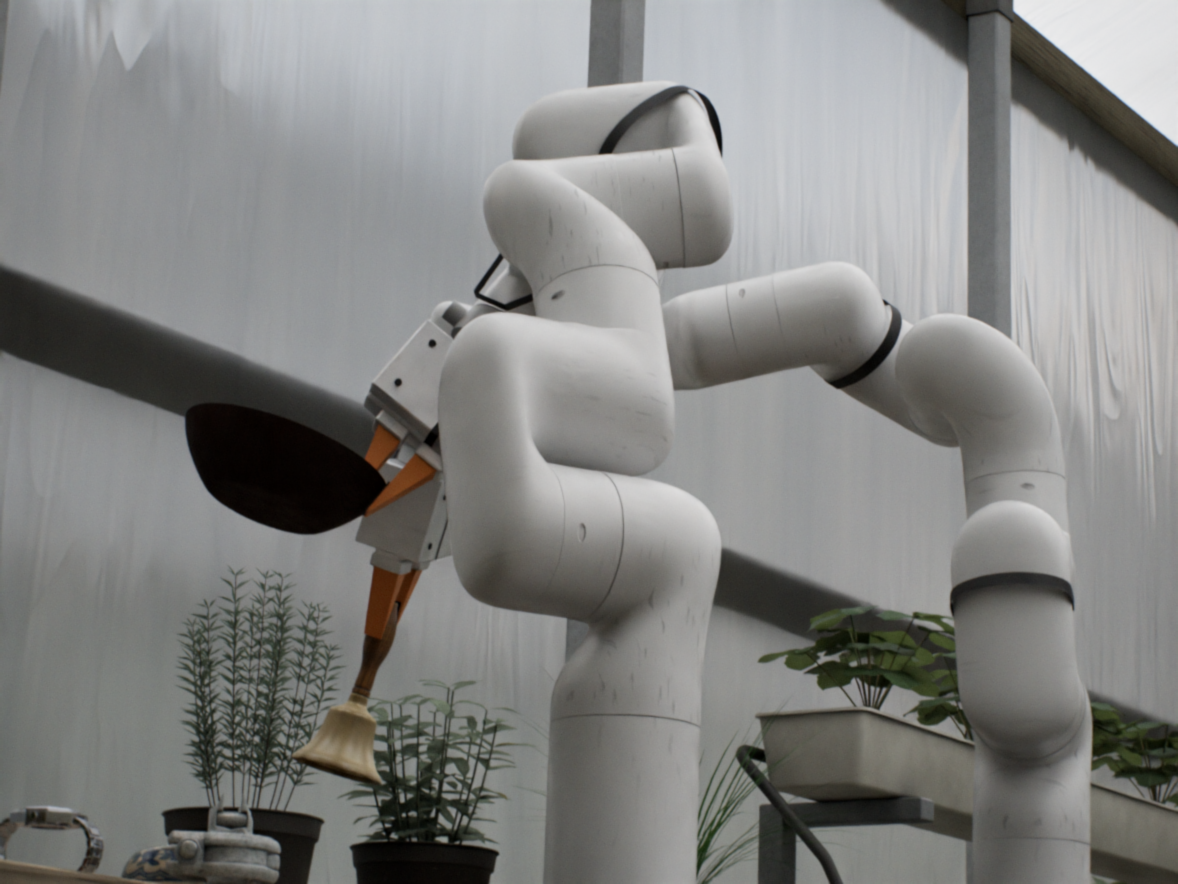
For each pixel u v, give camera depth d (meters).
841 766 3.689
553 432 1.798
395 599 2.509
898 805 3.767
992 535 2.262
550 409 1.788
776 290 2.432
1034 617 2.236
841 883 3.594
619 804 1.723
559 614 1.772
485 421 1.763
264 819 2.667
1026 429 2.351
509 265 2.376
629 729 1.735
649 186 1.960
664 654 1.752
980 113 5.077
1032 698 2.219
